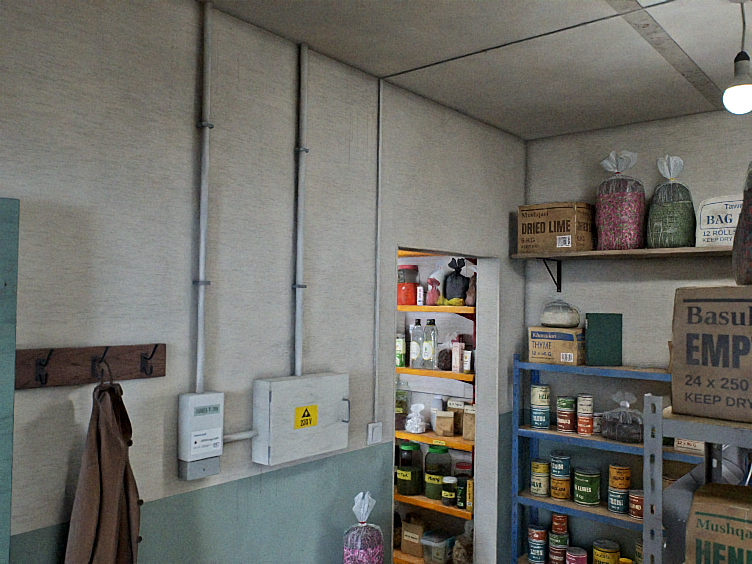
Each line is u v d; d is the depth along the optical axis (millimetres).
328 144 2524
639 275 3352
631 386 3363
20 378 1643
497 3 2047
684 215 3017
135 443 1904
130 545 1765
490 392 3555
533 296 3731
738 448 2494
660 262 3287
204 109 2056
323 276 2502
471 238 3321
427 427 4062
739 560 1225
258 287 2257
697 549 1271
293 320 2382
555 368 3376
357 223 2652
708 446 1666
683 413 1300
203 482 2084
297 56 2399
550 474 3480
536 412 3488
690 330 1296
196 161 2065
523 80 2754
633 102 3030
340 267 2575
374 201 2735
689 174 3210
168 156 1989
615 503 3220
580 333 3379
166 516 1982
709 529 1259
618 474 3214
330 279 2531
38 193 1696
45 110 1710
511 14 2124
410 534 3995
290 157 2372
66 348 1732
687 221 3016
